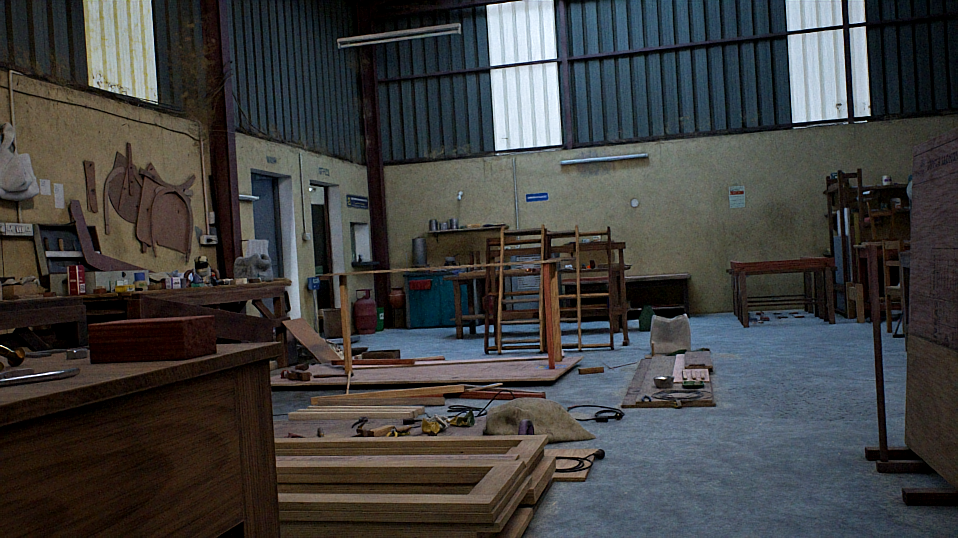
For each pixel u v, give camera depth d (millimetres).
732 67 11780
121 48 7452
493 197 12516
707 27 11870
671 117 11991
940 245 3112
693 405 4818
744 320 9428
